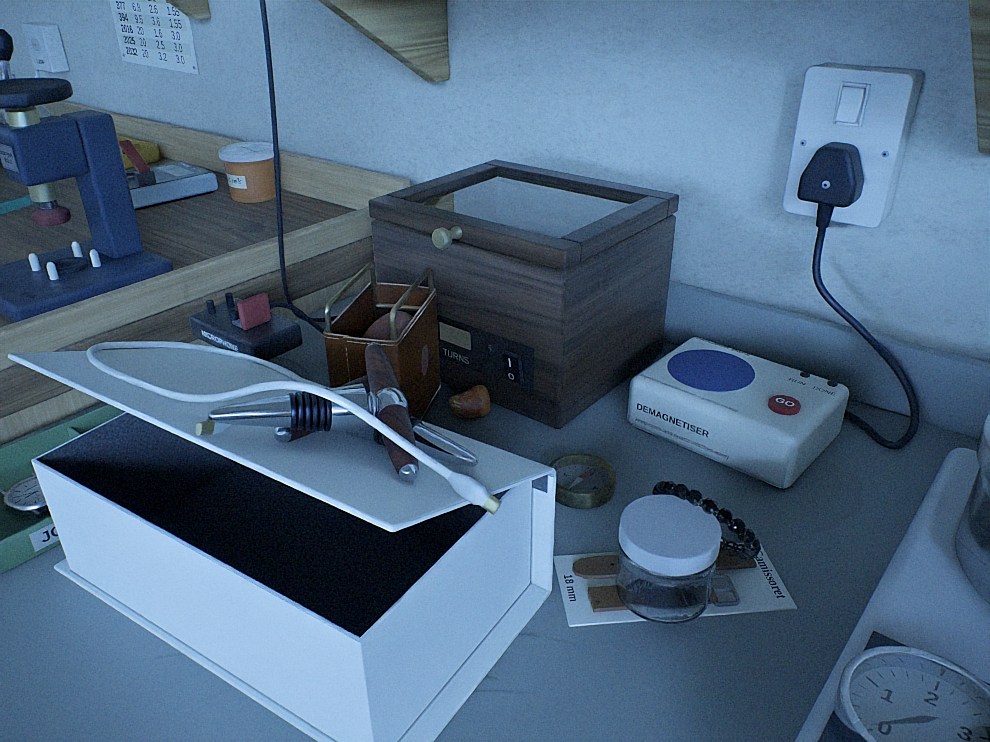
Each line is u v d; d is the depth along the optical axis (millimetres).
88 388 403
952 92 564
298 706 393
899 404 640
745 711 402
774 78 636
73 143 712
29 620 461
